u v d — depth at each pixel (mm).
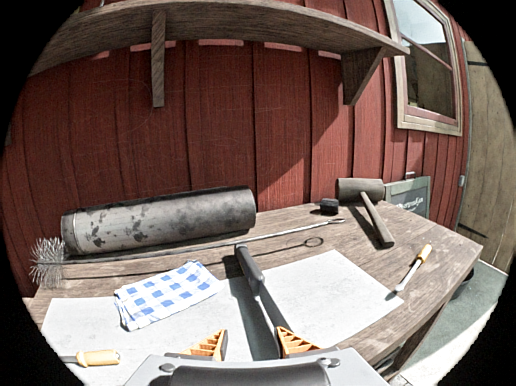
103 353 196
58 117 442
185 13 357
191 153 635
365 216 677
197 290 372
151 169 610
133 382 51
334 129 798
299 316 324
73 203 527
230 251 527
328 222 531
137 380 53
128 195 595
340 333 280
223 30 491
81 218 432
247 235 601
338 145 823
